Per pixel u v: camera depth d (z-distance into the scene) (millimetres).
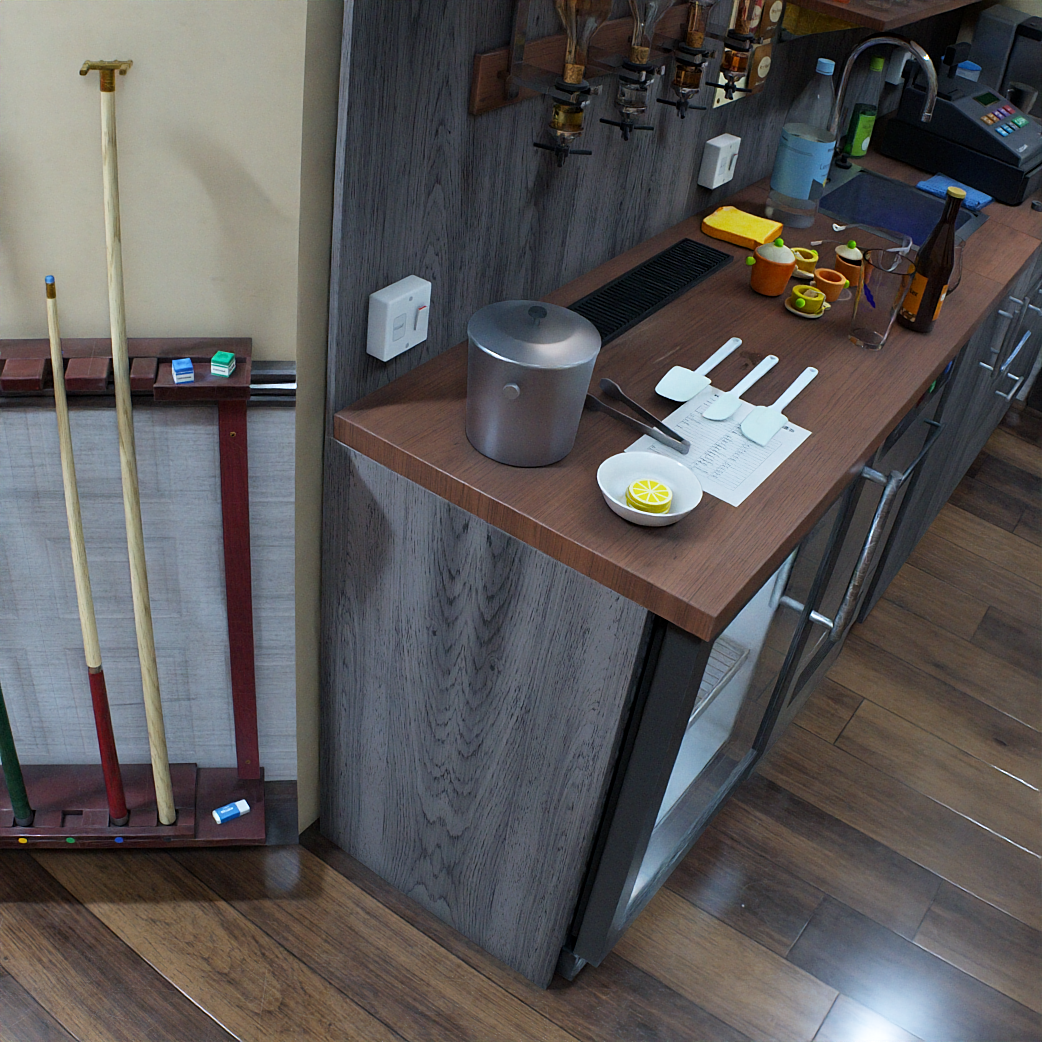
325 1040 1754
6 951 1790
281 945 1882
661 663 1401
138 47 1186
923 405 1988
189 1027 1738
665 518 1358
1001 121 2553
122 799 1760
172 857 1991
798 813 2232
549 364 1364
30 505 1534
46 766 1850
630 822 1573
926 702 2515
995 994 1928
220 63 1214
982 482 3255
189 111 1242
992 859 2176
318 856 2036
